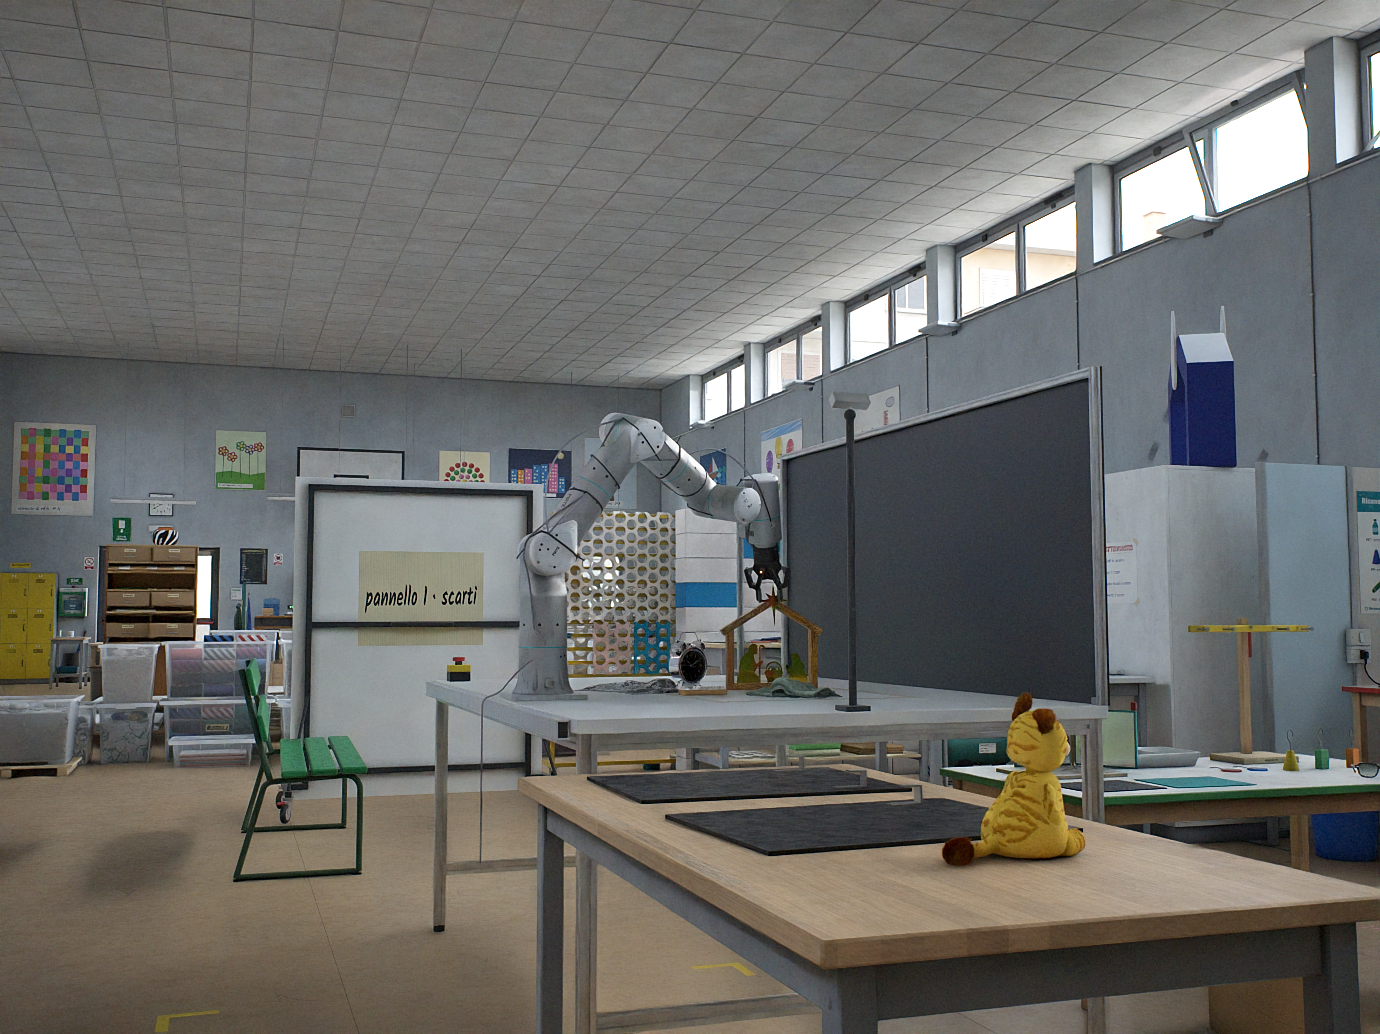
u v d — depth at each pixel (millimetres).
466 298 18542
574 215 14726
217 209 14520
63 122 11994
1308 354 10404
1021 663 3563
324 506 7332
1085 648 3306
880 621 4312
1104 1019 3170
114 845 6214
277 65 10750
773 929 1286
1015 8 9762
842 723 2984
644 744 2840
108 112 11757
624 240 15703
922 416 4048
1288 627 4492
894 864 1551
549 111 11713
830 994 1234
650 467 3705
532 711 3074
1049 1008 3597
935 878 1468
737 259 16538
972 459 3814
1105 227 13071
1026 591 3548
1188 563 6309
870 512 4395
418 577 7468
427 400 24462
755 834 1728
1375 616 6419
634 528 8696
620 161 12988
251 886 5248
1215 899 1362
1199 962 1353
